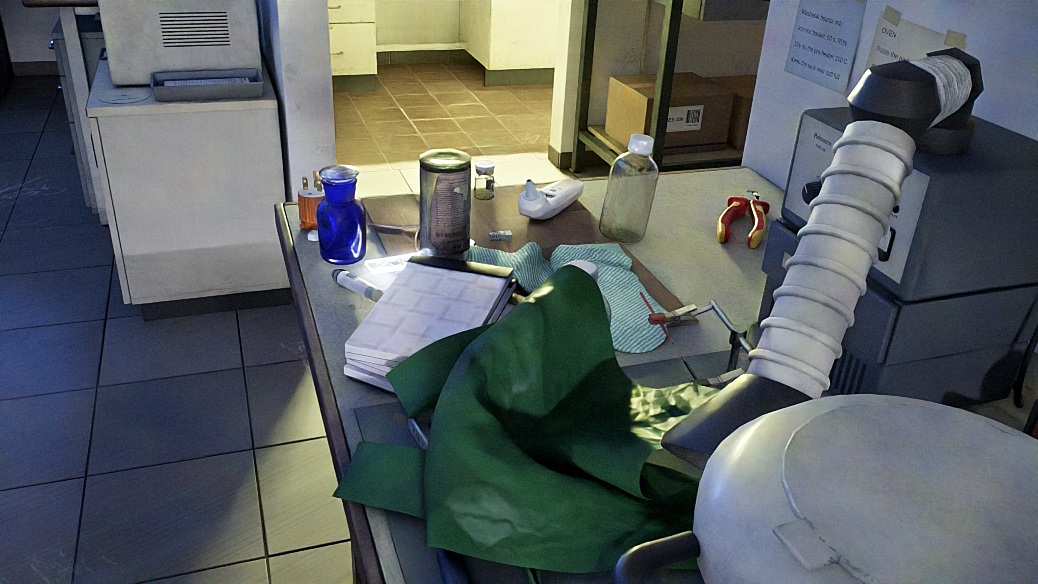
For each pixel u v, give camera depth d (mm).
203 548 1683
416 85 4592
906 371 783
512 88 4637
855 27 1161
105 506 1768
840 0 1183
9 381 2122
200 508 1777
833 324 503
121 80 2231
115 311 2434
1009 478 293
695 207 1265
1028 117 932
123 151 2163
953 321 773
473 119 4136
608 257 1063
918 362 784
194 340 2325
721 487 298
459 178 928
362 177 3411
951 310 765
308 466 1908
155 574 1620
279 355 2283
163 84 2250
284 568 1650
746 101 3220
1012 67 944
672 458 758
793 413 328
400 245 1095
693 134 3215
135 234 2268
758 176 1392
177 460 1903
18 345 2261
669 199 1287
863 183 519
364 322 834
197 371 2200
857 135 529
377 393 823
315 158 2291
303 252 1073
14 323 2352
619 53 3457
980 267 751
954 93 623
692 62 3584
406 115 4132
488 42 4496
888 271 753
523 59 4572
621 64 3482
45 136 3628
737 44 3614
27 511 1745
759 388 491
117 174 2183
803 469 291
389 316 843
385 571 631
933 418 321
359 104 4246
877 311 760
